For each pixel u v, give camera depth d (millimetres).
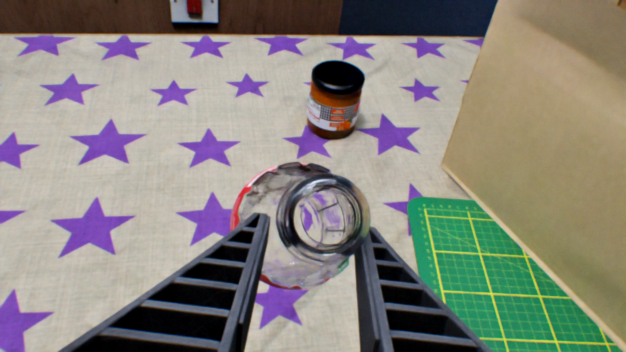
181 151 640
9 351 441
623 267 475
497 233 591
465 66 852
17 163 599
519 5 495
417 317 120
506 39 521
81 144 632
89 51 777
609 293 497
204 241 546
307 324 488
